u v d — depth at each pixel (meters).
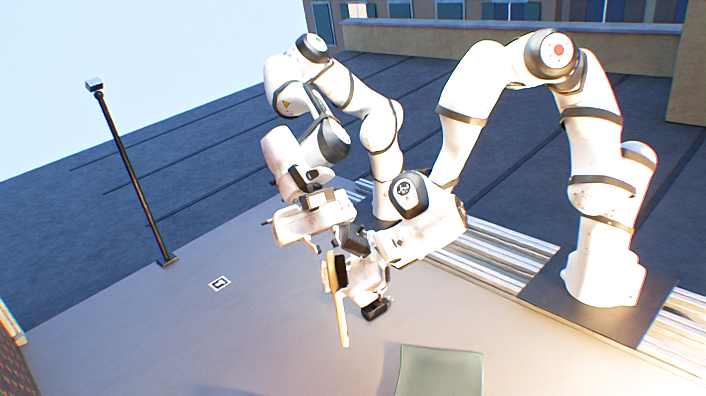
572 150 1.071
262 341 1.318
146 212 1.619
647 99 4.600
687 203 3.085
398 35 7.294
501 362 1.144
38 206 4.504
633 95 4.734
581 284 1.203
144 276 1.669
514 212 3.281
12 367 1.078
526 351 1.161
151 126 6.129
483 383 1.101
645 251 2.750
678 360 1.034
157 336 1.396
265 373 1.219
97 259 3.537
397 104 1.599
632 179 1.025
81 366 1.335
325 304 1.410
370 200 1.805
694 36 3.720
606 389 1.044
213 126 5.774
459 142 1.055
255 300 1.472
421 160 4.173
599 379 1.067
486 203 3.429
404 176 1.000
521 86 1.032
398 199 0.986
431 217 0.953
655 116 4.254
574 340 1.169
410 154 4.309
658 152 3.700
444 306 1.332
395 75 6.516
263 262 1.638
